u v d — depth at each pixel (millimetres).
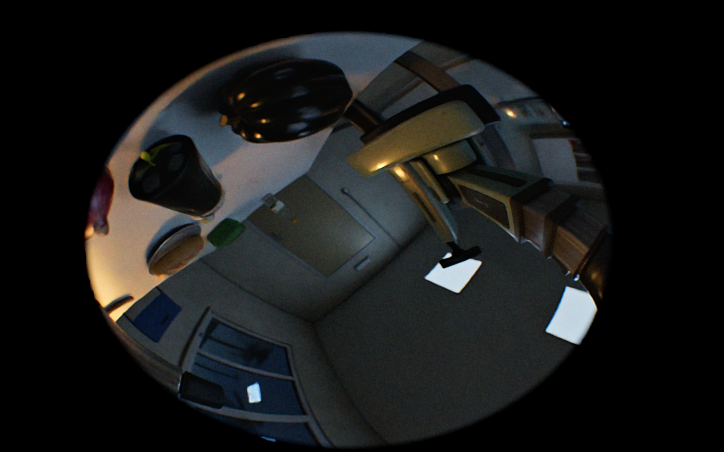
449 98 191
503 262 1293
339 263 2408
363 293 2487
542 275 786
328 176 2054
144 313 249
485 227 1861
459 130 164
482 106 160
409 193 513
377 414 510
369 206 2372
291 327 1908
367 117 392
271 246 2000
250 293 2000
